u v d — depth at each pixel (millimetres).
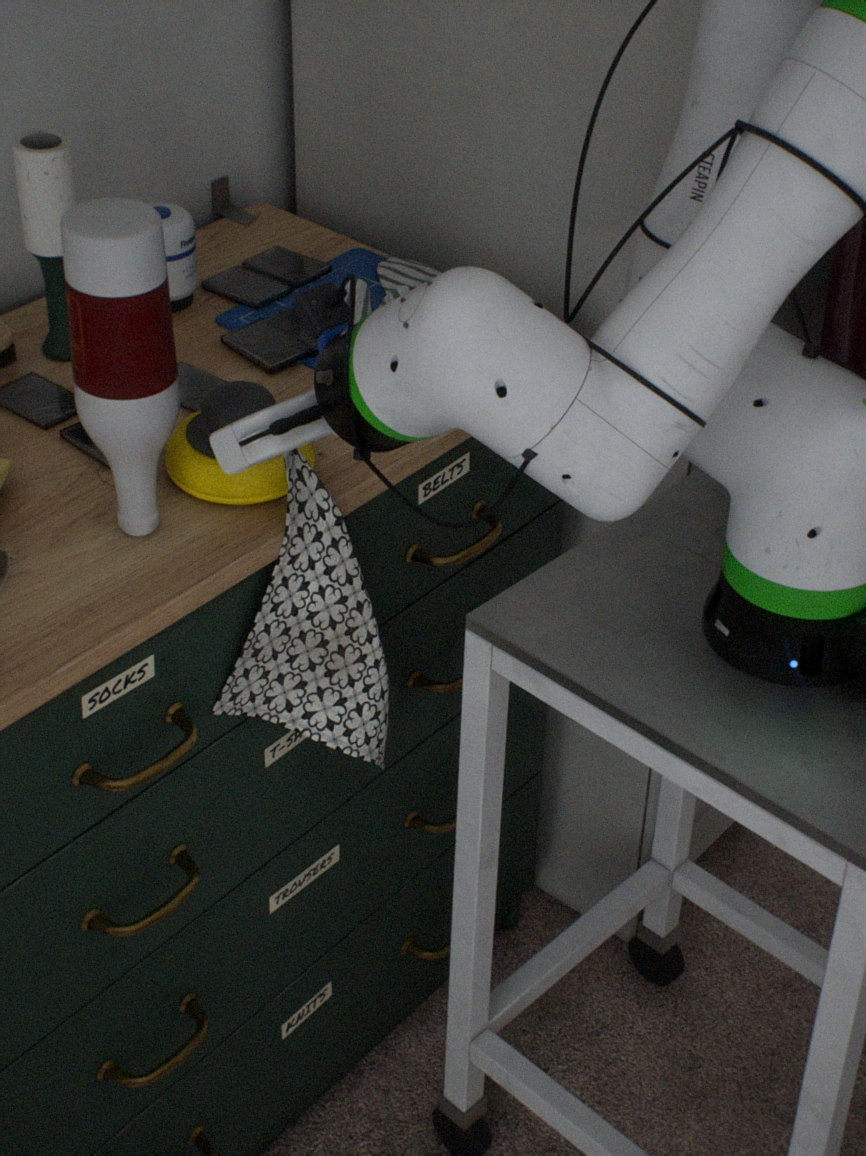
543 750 2153
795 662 1553
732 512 1545
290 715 1657
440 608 1831
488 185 1910
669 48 1693
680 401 1303
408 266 1928
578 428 1289
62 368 1756
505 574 1907
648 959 2259
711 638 1600
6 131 1774
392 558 1722
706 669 1579
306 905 1862
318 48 1982
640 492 1329
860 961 1460
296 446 1412
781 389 1483
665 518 1761
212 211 2036
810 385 1477
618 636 1612
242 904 1765
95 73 1830
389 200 2014
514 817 2165
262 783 1705
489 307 1253
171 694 1539
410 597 1777
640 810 2198
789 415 1467
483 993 1918
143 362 1417
